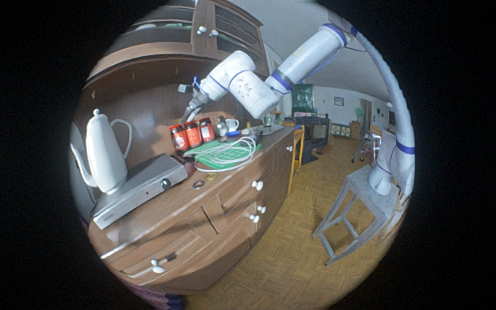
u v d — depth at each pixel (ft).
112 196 0.335
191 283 0.611
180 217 0.511
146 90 1.032
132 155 1.114
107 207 0.239
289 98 6.865
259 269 1.627
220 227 0.920
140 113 1.088
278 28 1.875
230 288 1.134
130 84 0.621
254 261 1.871
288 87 1.059
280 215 3.182
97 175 0.233
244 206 1.202
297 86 6.652
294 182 4.641
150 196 0.538
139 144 1.195
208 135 1.722
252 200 1.333
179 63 0.808
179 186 0.725
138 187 0.478
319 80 8.275
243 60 0.770
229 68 0.810
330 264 0.951
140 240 0.278
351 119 9.335
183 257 0.577
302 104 7.123
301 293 0.616
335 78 6.027
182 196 0.619
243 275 1.503
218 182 0.742
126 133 0.964
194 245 0.678
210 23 0.608
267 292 0.938
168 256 0.479
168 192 0.658
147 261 0.299
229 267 1.326
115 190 0.402
